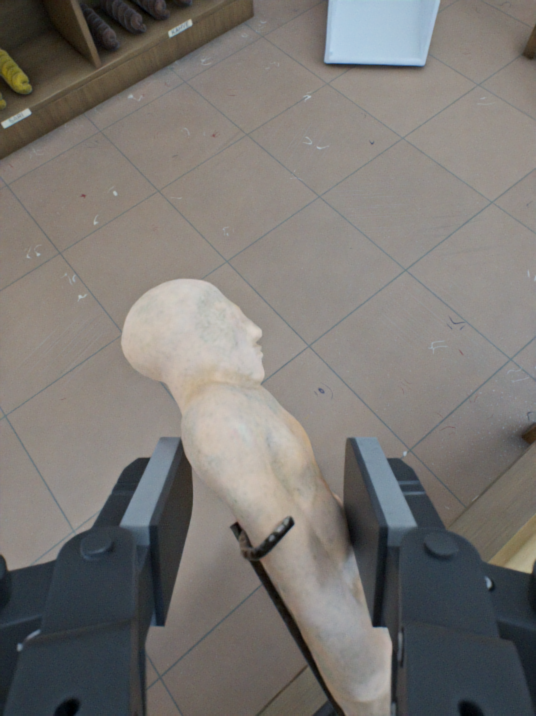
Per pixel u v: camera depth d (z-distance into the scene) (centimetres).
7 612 7.2
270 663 91.2
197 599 96.5
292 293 124.8
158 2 154.8
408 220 132.3
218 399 10.5
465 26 164.7
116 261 132.6
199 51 168.0
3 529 104.5
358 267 126.9
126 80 159.9
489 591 7.6
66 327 124.7
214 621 94.7
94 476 108.0
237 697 89.3
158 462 10.6
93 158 149.5
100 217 139.5
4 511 106.1
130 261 132.3
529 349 114.4
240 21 172.1
